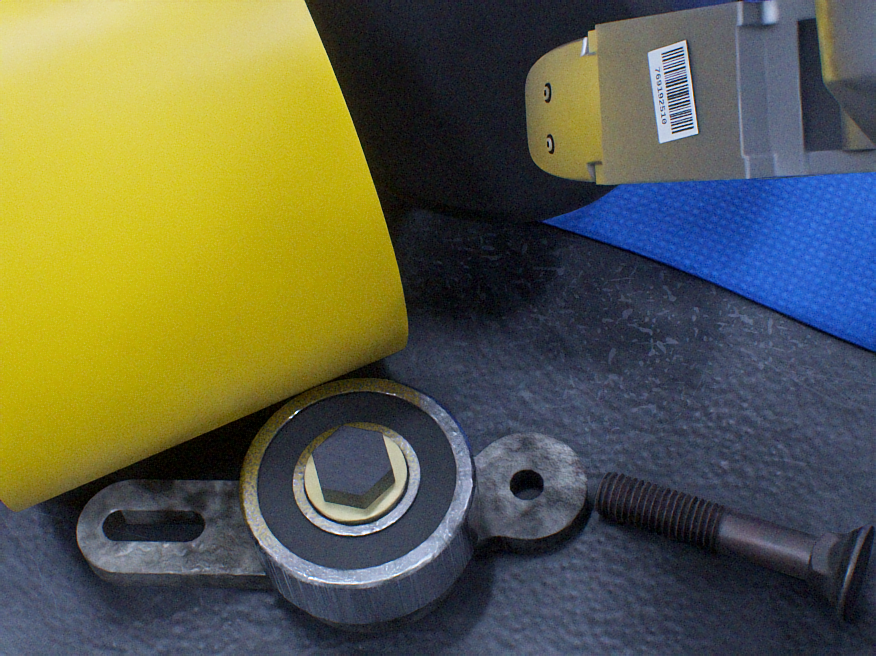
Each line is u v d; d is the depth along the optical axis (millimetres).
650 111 272
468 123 411
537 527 426
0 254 352
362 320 394
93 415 378
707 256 473
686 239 476
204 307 371
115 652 427
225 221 363
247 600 431
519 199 419
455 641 421
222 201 362
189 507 438
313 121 363
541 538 425
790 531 413
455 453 409
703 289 470
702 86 262
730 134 258
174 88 356
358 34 408
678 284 471
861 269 466
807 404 448
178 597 433
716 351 459
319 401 421
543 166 321
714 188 485
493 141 411
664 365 458
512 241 484
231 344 380
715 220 479
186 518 441
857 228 474
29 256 354
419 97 412
